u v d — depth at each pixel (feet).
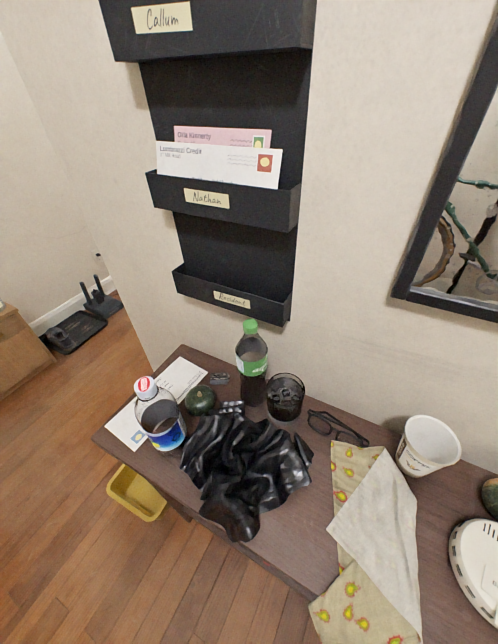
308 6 0.896
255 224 1.421
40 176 5.613
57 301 6.655
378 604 1.280
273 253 1.657
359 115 1.073
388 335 1.631
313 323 1.859
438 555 1.415
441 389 1.688
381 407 2.049
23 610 3.088
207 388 2.049
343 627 1.246
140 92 1.442
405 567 1.342
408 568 1.334
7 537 3.596
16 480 4.118
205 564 3.345
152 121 1.504
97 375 5.580
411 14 0.862
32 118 5.232
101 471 4.185
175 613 3.041
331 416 1.939
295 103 1.143
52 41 1.504
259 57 1.106
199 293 2.005
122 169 1.830
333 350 1.924
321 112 1.125
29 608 3.102
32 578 3.288
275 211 1.324
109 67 1.439
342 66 1.011
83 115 1.711
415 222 1.206
